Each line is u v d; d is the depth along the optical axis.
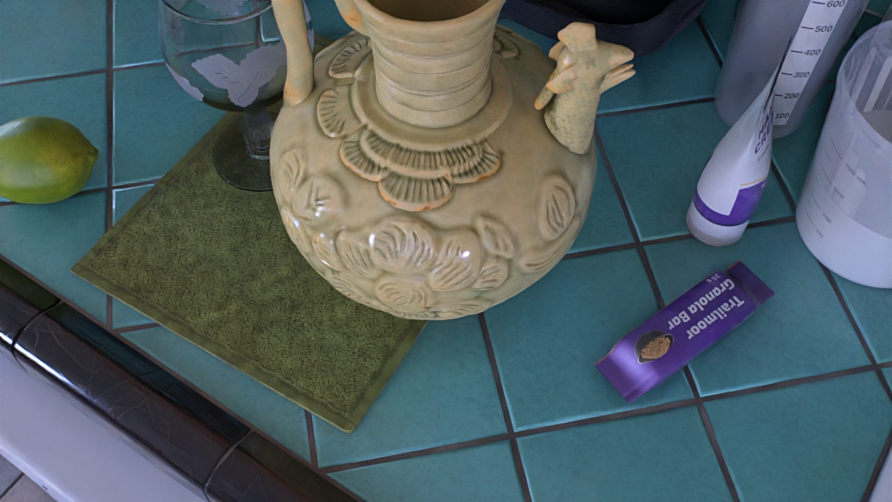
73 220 0.607
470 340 0.560
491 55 0.451
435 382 0.544
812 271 0.590
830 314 0.573
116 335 0.562
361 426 0.528
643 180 0.630
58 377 0.542
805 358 0.555
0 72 0.682
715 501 0.506
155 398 0.530
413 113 0.451
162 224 0.601
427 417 0.532
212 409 0.532
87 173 0.600
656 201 0.621
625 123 0.659
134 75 0.682
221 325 0.560
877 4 0.716
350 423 0.525
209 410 0.531
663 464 0.517
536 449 0.522
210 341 0.554
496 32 0.512
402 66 0.426
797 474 0.515
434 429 0.528
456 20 0.395
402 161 0.450
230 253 0.589
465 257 0.452
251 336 0.556
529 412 0.534
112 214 0.612
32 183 0.576
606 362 0.543
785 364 0.553
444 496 0.506
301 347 0.552
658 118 0.662
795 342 0.561
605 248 0.601
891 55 0.557
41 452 0.581
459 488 0.509
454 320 0.568
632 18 0.638
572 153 0.477
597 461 0.518
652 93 0.676
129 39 0.702
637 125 0.658
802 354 0.557
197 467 0.509
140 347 0.556
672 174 0.634
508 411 0.536
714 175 0.554
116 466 0.575
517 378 0.546
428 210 0.447
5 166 0.572
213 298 0.570
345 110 0.469
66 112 0.660
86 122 0.655
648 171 0.635
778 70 0.532
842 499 0.507
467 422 0.530
